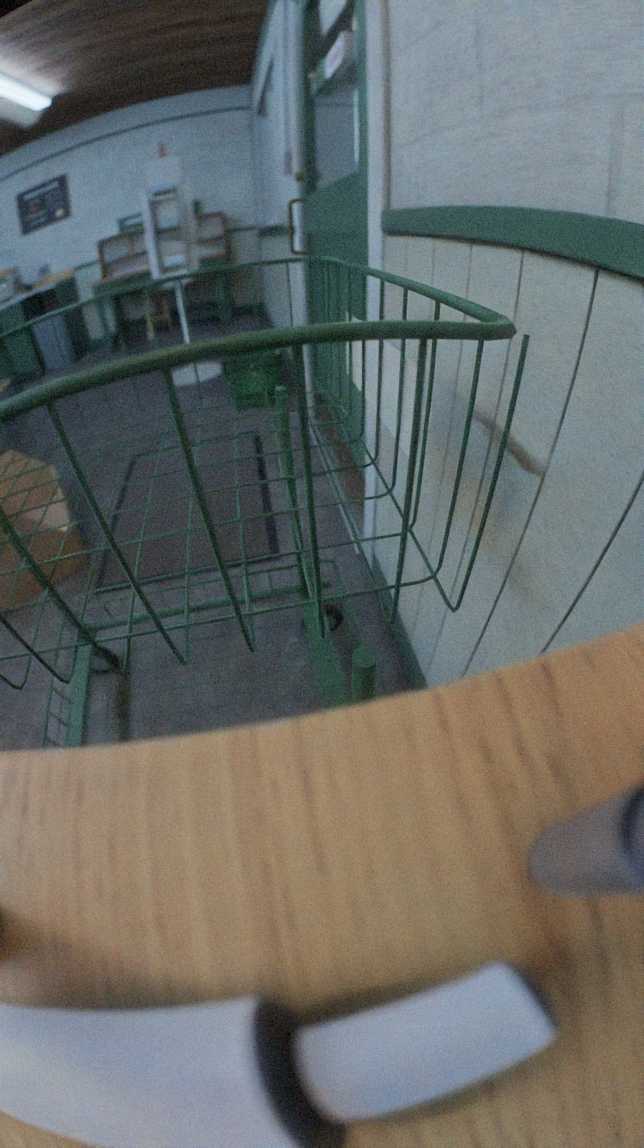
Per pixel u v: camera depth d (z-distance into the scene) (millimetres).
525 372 320
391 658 976
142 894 54
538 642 399
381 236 515
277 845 62
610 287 191
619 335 203
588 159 143
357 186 558
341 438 1248
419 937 51
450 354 445
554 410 299
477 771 71
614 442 243
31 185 1749
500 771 70
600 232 164
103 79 807
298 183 987
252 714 881
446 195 329
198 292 3403
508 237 251
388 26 166
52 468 1386
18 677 913
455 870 58
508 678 84
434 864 60
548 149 168
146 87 1198
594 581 299
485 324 133
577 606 327
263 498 1392
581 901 51
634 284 170
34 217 2059
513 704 80
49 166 1672
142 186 2298
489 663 523
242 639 1016
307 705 897
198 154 2197
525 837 61
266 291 3152
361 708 81
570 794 66
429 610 730
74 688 763
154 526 1310
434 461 576
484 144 226
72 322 2921
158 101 1530
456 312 399
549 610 371
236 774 71
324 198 783
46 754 71
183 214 1496
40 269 2525
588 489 285
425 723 78
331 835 64
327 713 81
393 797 68
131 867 57
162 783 69
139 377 2446
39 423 2110
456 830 64
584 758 70
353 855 61
